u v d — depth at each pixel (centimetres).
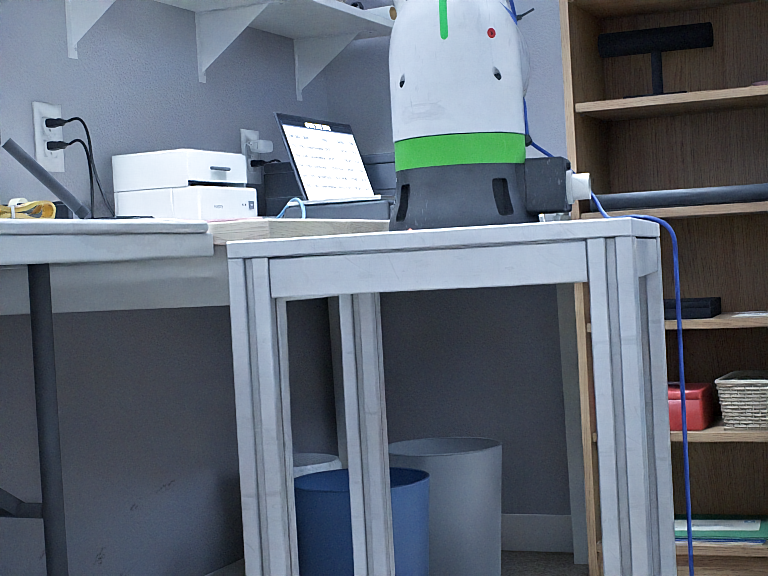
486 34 135.4
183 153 229.9
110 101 247.2
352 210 215.9
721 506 294.5
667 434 152.9
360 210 215.4
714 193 267.4
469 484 268.6
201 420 271.3
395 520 232.4
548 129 309.2
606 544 119.7
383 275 124.2
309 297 180.3
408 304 324.3
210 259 170.6
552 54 308.1
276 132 305.8
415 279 123.4
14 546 217.4
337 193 254.9
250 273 127.9
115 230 141.2
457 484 267.8
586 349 277.2
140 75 256.5
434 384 322.5
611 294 119.6
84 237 136.7
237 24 273.1
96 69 243.6
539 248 120.5
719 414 293.9
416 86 136.4
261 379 127.2
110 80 247.5
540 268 120.6
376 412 161.2
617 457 119.9
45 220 130.6
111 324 244.6
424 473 246.4
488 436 317.8
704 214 267.8
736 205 265.3
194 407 269.1
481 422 318.3
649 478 154.2
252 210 245.5
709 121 292.3
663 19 295.2
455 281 122.5
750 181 289.4
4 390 216.9
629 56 298.5
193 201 229.5
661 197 271.4
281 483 127.5
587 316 279.0
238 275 127.5
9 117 220.9
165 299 173.5
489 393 317.3
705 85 292.3
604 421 119.4
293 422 307.3
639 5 284.6
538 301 311.7
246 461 127.9
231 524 280.2
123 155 234.6
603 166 296.4
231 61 288.5
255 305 127.1
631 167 299.3
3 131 219.4
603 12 290.8
